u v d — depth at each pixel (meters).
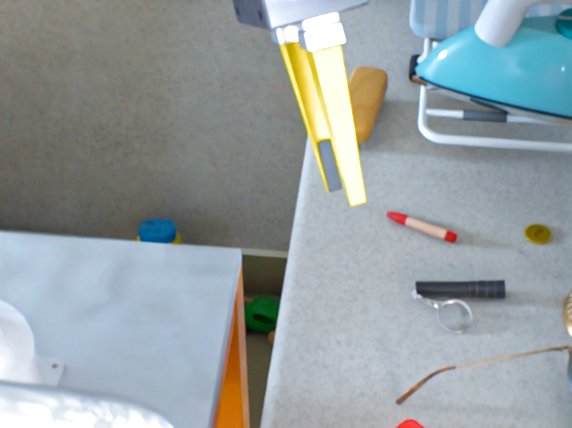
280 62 2.078
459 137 1.242
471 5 1.367
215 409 1.161
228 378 1.323
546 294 1.208
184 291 1.216
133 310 1.201
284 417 1.117
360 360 1.158
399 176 1.315
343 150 0.809
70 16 2.063
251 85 2.115
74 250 1.252
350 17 1.491
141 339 1.178
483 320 1.188
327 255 1.243
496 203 1.288
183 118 2.177
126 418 0.490
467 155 1.335
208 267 1.236
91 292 1.216
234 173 2.246
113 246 1.255
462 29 1.343
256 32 2.044
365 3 0.784
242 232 2.338
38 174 2.299
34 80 2.158
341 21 1.486
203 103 2.151
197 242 2.367
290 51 0.850
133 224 2.355
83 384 1.144
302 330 1.182
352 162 0.813
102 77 2.138
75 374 1.152
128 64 2.114
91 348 1.171
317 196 1.297
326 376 1.146
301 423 1.113
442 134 1.246
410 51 1.449
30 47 2.113
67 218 2.363
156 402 1.131
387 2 1.510
